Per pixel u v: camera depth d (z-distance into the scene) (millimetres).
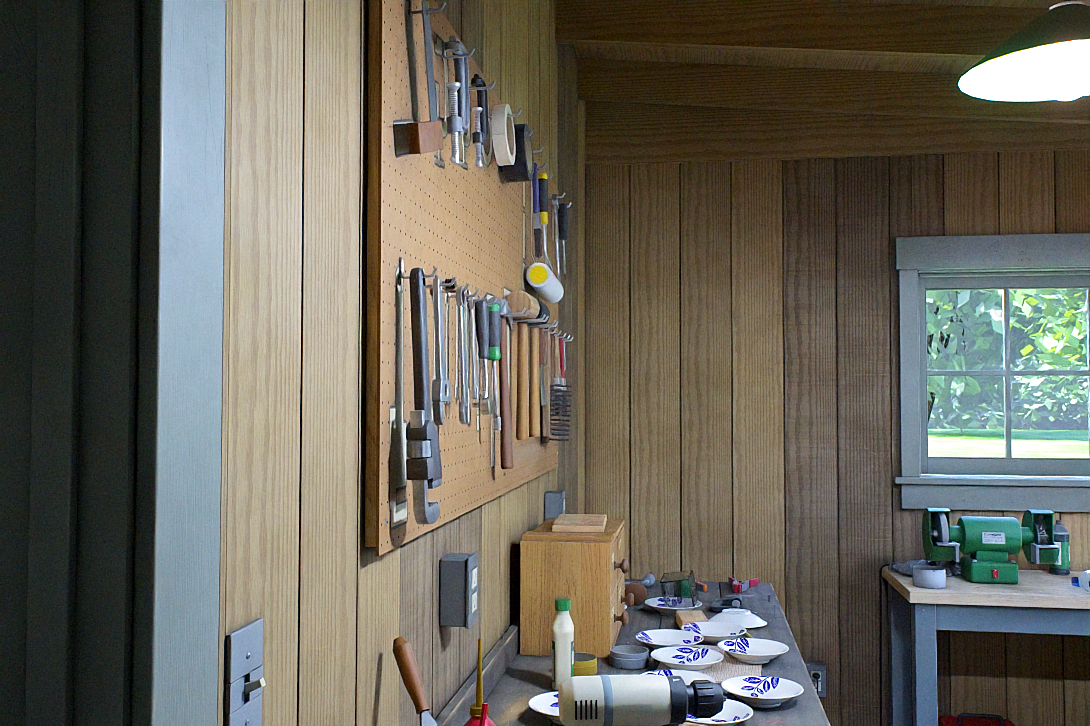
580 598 2285
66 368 764
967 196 3798
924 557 3778
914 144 3831
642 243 3964
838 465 3832
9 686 774
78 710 766
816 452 3844
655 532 3920
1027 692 3712
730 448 3889
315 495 1145
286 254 1067
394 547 1360
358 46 1299
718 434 3898
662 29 3104
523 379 2177
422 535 1598
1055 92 1322
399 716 1471
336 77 1219
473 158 1857
